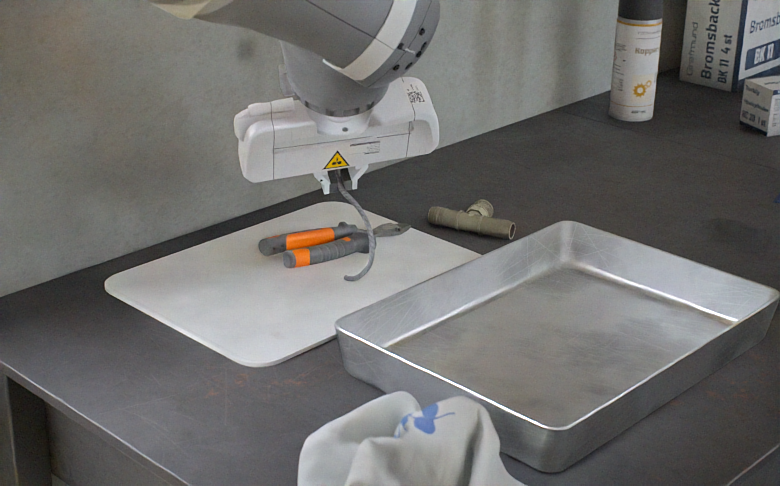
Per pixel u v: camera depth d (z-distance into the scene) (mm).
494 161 1695
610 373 1159
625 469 1022
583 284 1334
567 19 1881
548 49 1868
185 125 1412
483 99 1788
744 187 1617
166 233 1435
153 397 1115
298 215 1499
